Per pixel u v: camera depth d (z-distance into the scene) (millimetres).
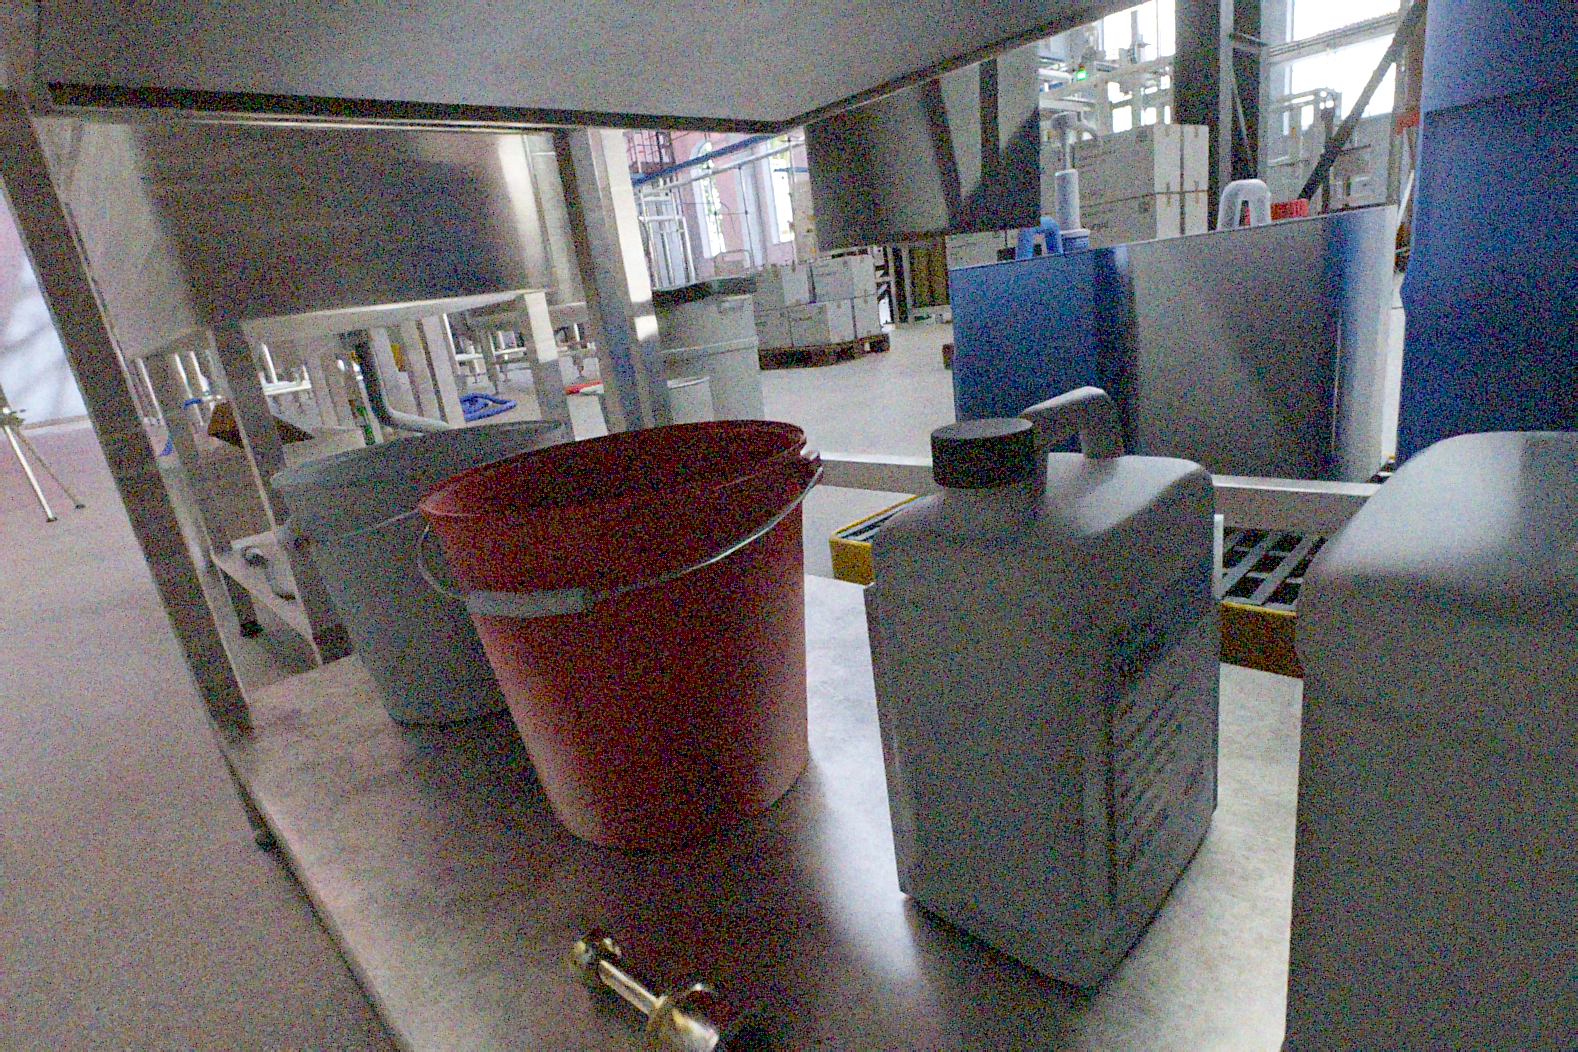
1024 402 1323
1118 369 1232
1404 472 316
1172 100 7980
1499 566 220
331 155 1018
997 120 884
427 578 520
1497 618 205
